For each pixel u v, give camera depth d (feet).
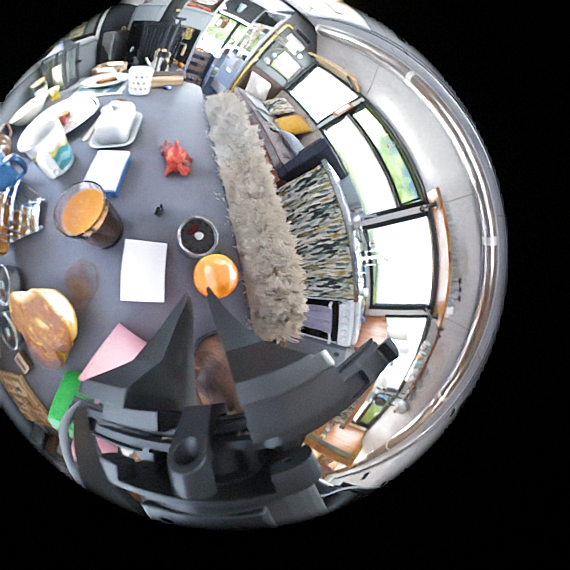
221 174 0.943
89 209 0.286
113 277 0.500
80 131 0.304
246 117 0.917
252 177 0.876
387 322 2.259
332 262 2.555
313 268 2.945
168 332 0.173
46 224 0.263
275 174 3.257
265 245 0.823
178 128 0.778
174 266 0.692
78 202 0.257
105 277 0.475
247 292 0.910
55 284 0.289
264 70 2.197
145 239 0.619
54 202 0.289
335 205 2.232
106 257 0.489
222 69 2.557
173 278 0.679
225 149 0.910
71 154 0.285
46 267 0.260
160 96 0.671
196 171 0.835
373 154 1.960
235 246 0.932
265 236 0.865
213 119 0.901
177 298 0.674
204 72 3.060
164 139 0.708
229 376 0.362
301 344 3.710
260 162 0.886
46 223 0.263
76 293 0.363
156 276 0.596
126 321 0.498
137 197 0.605
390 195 1.968
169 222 0.703
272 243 0.852
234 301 0.866
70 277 0.353
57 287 0.295
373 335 2.050
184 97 0.836
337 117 2.278
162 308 0.619
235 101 0.885
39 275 0.223
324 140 1.754
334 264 2.452
